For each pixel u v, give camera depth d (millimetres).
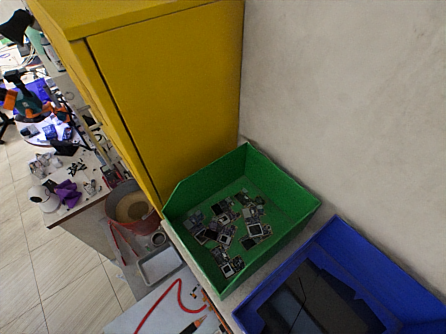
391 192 283
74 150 1381
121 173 1273
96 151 1248
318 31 253
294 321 371
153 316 767
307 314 374
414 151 237
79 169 1286
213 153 507
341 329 360
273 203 513
